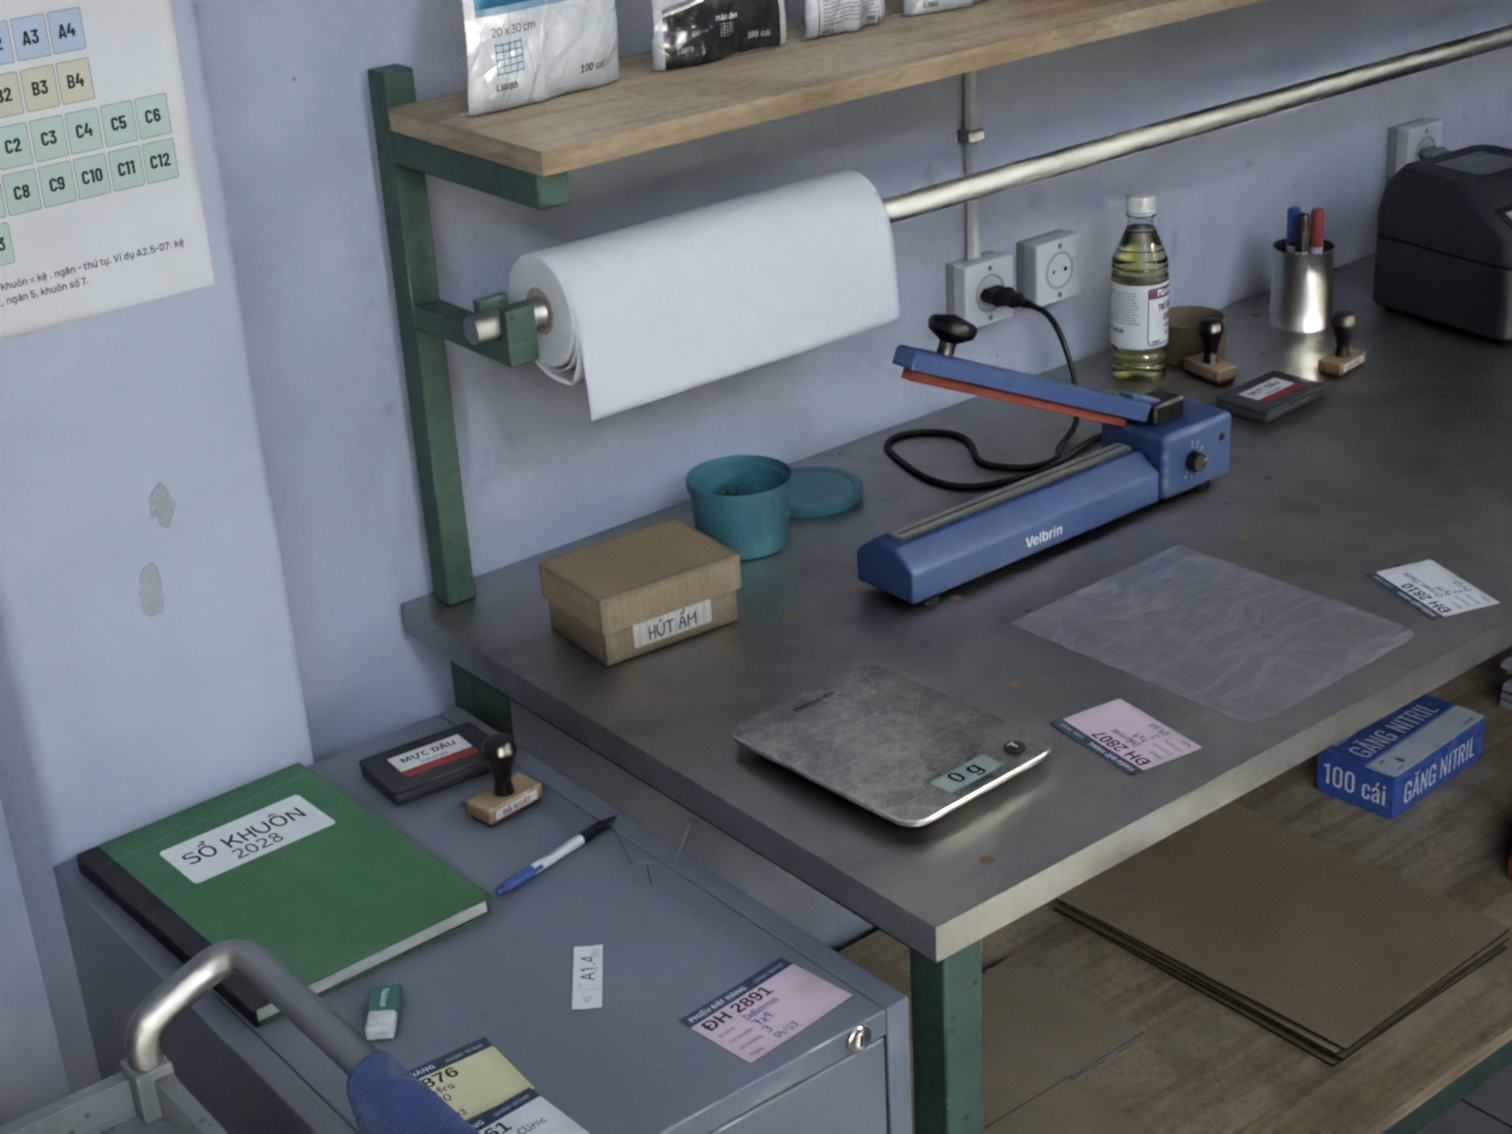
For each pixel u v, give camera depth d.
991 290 2.451
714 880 1.762
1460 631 1.947
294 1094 1.543
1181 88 2.619
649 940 1.691
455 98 1.927
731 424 2.332
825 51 2.016
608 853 1.808
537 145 1.755
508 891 1.761
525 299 1.922
